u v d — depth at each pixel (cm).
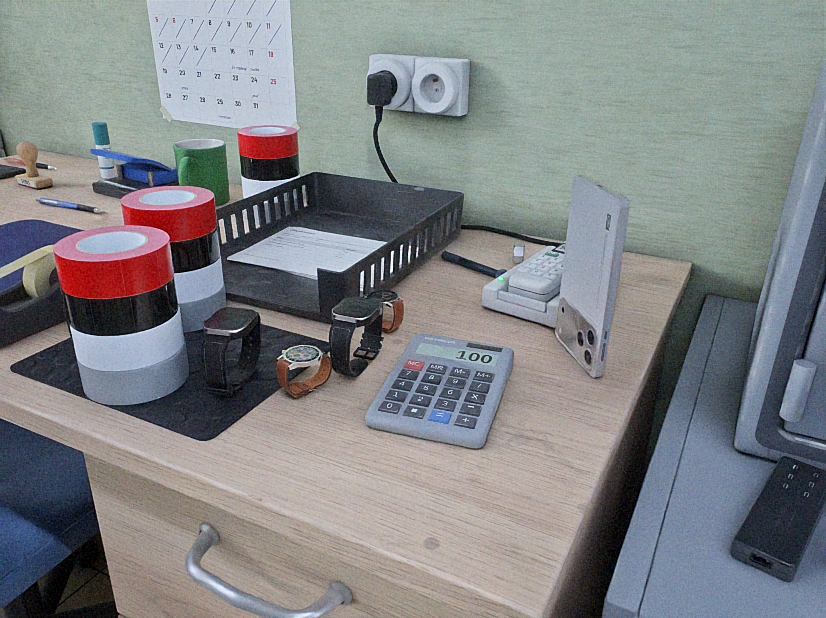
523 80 94.4
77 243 57.0
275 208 103.6
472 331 73.0
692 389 70.8
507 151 99.1
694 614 45.5
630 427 74.6
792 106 81.2
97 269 53.7
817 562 49.9
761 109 82.7
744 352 78.1
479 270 87.0
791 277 53.6
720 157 86.6
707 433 63.8
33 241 95.5
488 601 41.7
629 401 61.1
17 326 69.0
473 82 97.7
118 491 61.9
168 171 117.8
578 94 91.7
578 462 53.1
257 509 49.1
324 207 109.3
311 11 105.5
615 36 87.1
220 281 73.0
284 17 108.0
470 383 60.3
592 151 93.6
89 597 134.4
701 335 81.8
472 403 57.7
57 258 54.8
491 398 58.4
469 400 57.8
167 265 57.7
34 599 110.8
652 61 86.2
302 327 73.3
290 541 52.9
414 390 59.4
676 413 66.7
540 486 50.5
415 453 53.8
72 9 128.1
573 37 89.4
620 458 72.0
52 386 62.0
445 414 56.0
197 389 61.4
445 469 52.1
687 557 50.0
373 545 45.0
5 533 85.6
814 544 51.5
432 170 105.8
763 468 59.4
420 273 87.6
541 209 99.9
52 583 123.6
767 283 70.5
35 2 131.8
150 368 58.5
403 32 99.9
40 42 135.2
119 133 134.4
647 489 56.6
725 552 50.5
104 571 140.2
